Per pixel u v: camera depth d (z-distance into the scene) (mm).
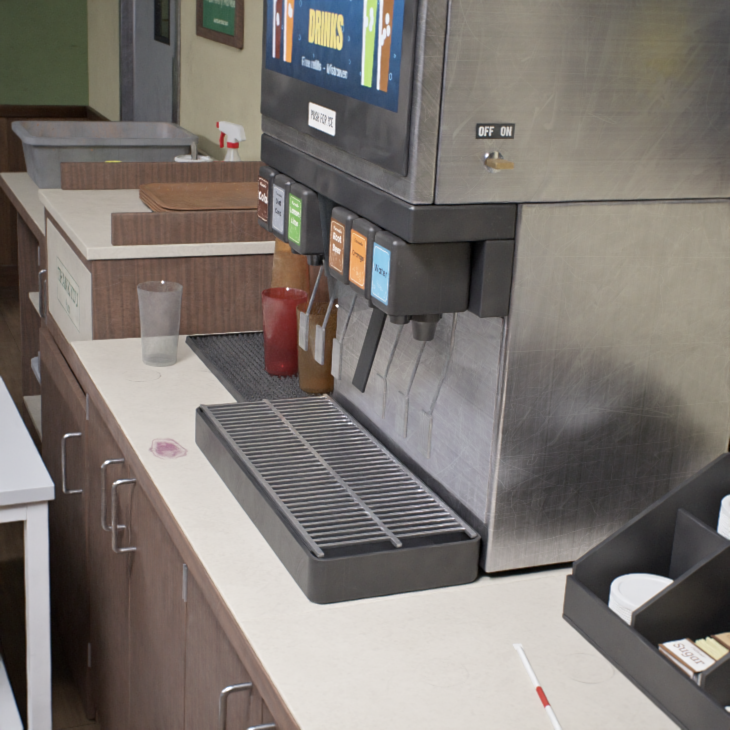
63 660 3159
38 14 6097
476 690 1451
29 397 4568
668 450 1747
